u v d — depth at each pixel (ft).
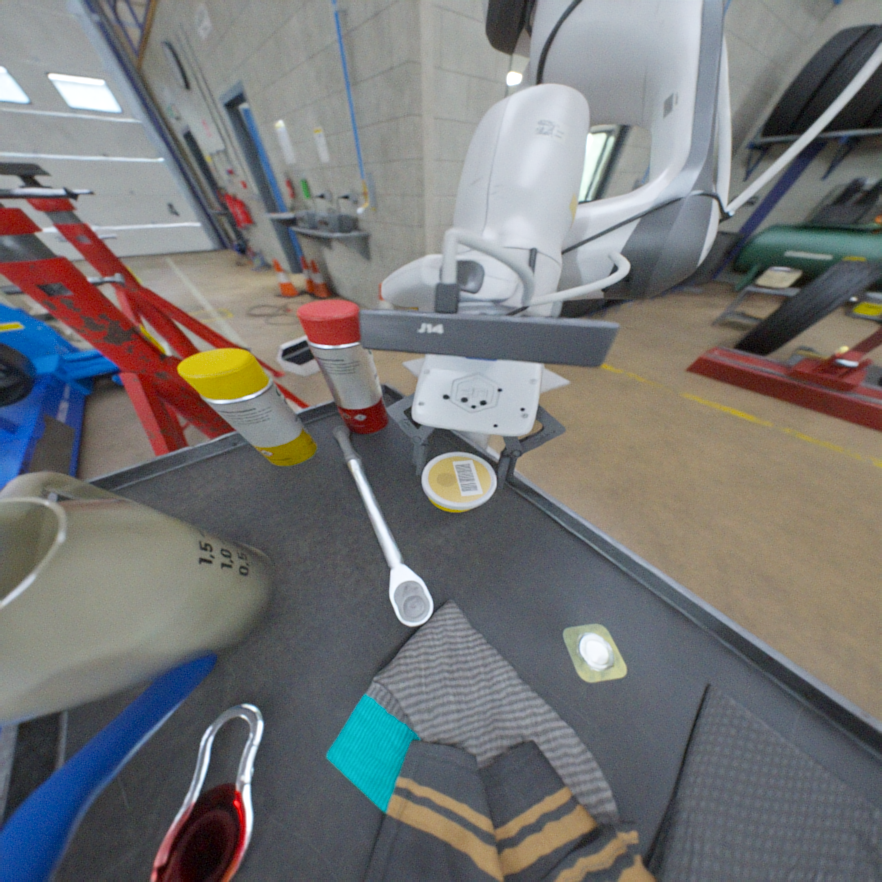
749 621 2.911
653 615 0.822
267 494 1.147
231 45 7.734
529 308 0.633
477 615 0.821
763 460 4.662
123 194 16.934
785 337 6.325
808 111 8.872
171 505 1.106
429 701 0.629
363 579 0.896
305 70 6.263
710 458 4.694
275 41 6.437
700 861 0.504
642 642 0.773
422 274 0.523
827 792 0.572
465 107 5.379
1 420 3.813
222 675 0.718
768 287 8.043
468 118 5.532
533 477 4.373
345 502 1.118
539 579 0.898
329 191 8.220
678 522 3.782
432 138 5.430
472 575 0.907
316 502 1.118
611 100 0.788
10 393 4.311
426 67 4.690
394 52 4.618
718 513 3.890
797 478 4.370
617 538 3.606
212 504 1.110
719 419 5.502
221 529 1.028
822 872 0.505
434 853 0.512
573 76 0.771
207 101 10.837
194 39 8.980
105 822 0.551
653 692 0.695
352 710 0.670
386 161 6.027
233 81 8.685
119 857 0.522
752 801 0.563
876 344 5.098
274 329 9.034
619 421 5.447
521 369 0.693
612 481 4.316
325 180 8.058
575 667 0.731
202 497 1.135
